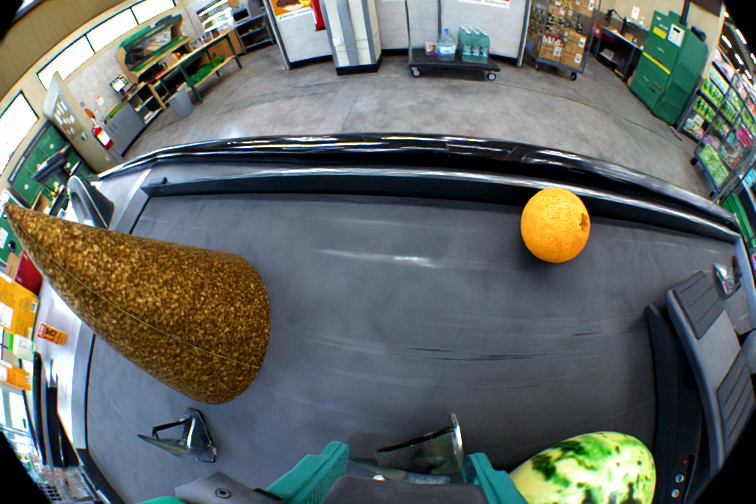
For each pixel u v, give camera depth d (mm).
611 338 112
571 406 98
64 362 133
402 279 166
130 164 340
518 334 133
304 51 2464
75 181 202
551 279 147
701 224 103
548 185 160
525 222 143
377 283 167
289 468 103
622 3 1325
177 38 3399
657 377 74
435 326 146
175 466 92
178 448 80
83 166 1994
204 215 229
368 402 126
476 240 173
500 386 119
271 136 242
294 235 197
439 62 1875
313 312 162
